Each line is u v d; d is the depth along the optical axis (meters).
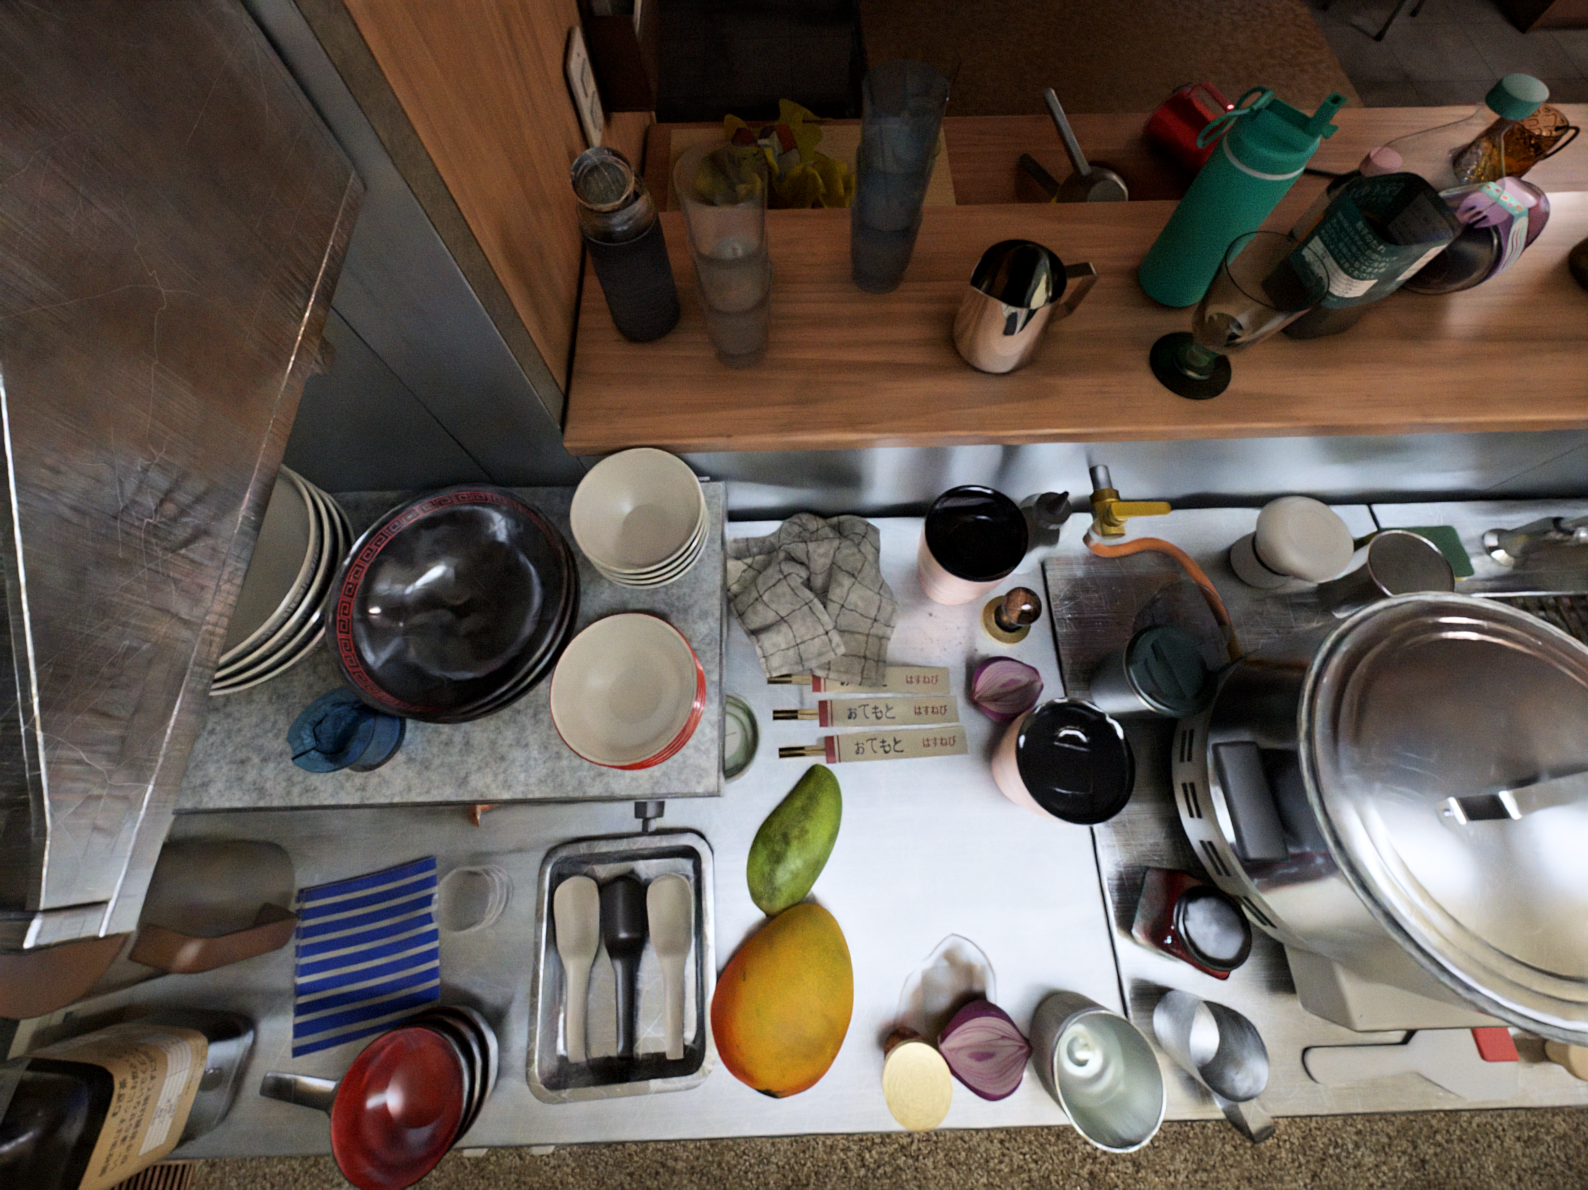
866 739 0.822
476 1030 0.701
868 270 0.812
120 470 0.269
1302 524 0.814
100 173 0.264
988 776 0.810
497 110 0.590
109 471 0.265
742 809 0.796
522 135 0.646
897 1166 1.262
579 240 0.821
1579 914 0.515
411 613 0.690
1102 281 0.805
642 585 0.712
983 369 0.745
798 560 0.887
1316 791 0.566
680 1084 0.665
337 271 0.404
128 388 0.273
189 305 0.302
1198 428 0.725
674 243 0.830
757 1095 0.688
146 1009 0.718
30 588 0.236
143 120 0.283
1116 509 0.789
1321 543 0.804
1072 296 0.734
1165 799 0.800
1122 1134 0.623
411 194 0.450
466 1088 0.604
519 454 0.776
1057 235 0.834
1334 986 0.651
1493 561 0.919
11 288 0.233
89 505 0.257
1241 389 0.743
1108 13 1.966
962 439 0.729
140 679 0.275
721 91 2.481
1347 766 0.566
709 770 0.695
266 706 0.721
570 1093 0.662
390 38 0.428
